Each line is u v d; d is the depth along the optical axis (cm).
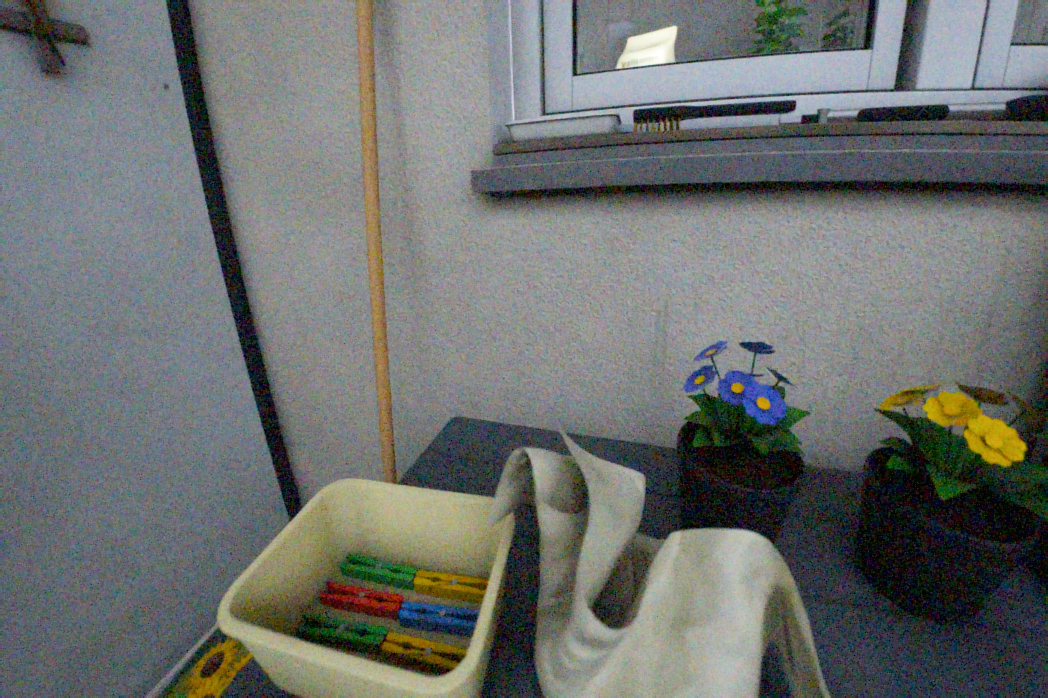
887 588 26.5
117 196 56.8
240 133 69.1
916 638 23.9
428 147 58.5
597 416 63.1
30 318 47.4
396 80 56.9
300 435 89.6
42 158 47.3
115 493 58.4
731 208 48.3
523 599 28.8
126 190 58.0
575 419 64.6
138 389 61.5
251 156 69.8
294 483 95.9
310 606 27.3
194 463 71.3
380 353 57.8
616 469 26.7
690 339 54.8
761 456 31.5
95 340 55.2
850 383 49.7
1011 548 20.6
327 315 75.3
